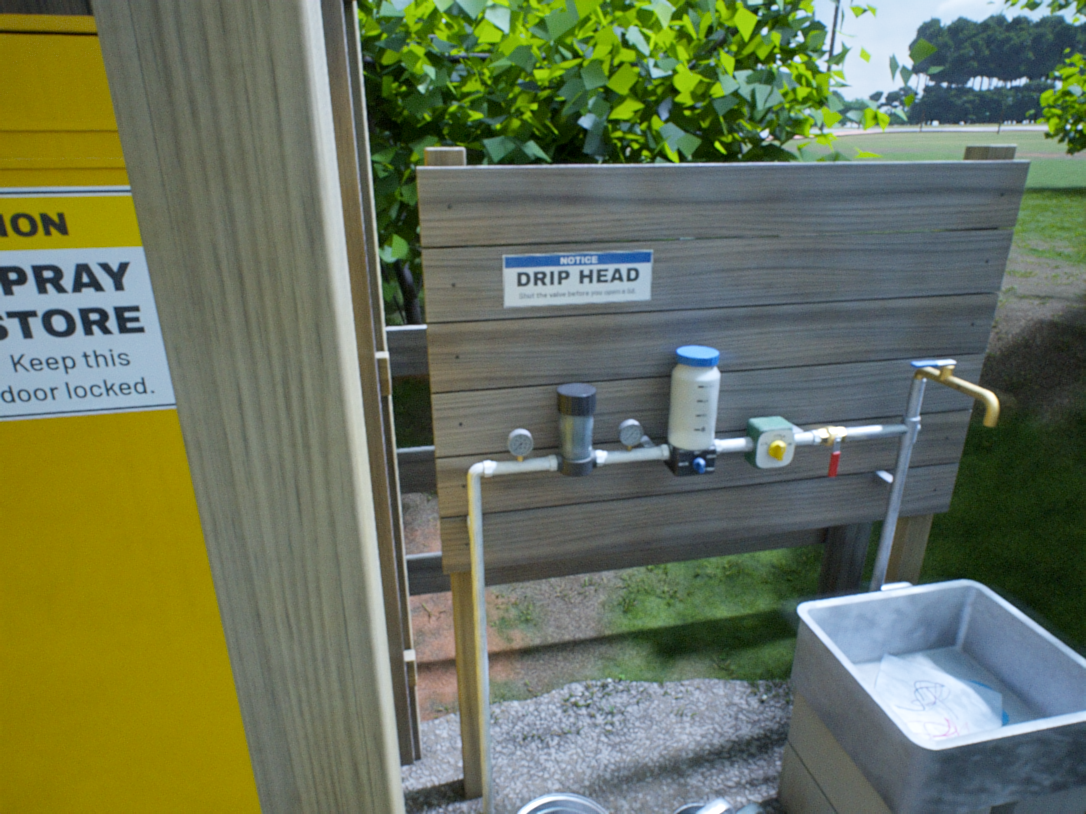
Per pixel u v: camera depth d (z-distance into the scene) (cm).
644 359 143.1
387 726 46.5
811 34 299.6
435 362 134.0
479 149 273.4
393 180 278.0
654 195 131.3
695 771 187.4
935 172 141.7
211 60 30.8
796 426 157.0
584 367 140.9
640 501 155.3
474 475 135.5
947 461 169.9
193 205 32.6
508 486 147.0
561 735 199.2
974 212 146.9
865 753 138.1
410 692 182.5
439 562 211.6
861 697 137.9
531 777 185.9
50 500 91.8
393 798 48.5
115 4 29.3
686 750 194.0
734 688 216.0
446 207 124.3
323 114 34.6
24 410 87.1
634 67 325.1
